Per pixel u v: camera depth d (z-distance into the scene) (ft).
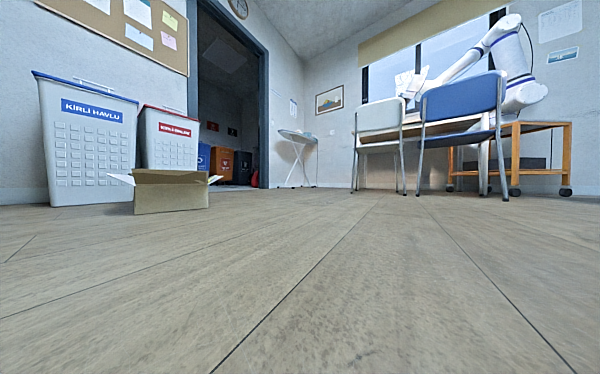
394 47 6.781
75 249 0.871
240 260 0.753
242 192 5.008
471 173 4.539
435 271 0.664
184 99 4.482
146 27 3.764
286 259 0.763
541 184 4.676
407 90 4.888
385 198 3.374
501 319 0.435
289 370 0.317
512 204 2.542
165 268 0.684
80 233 1.133
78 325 0.415
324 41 8.438
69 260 0.751
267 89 7.200
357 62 7.939
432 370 0.318
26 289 0.552
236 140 14.048
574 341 0.375
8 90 2.466
